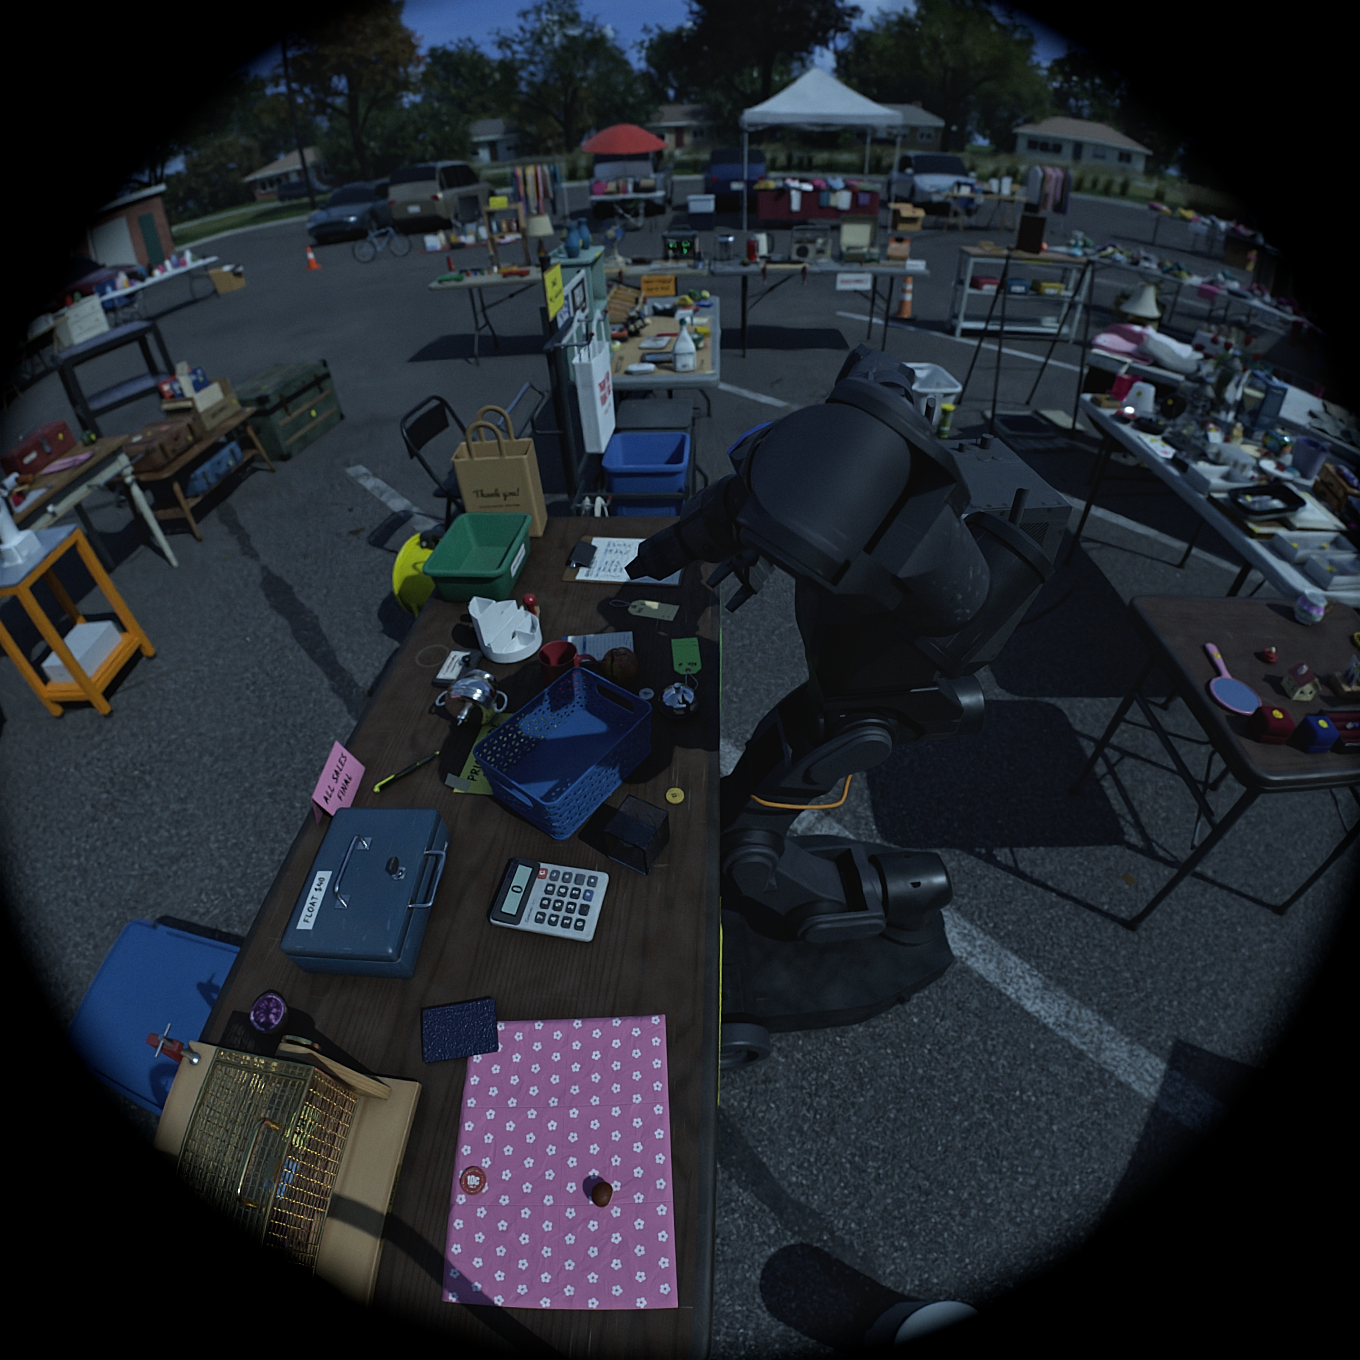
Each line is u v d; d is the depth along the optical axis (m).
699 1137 0.727
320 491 3.836
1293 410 2.629
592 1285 0.606
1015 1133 1.259
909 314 6.539
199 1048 0.781
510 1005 0.858
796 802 1.121
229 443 3.727
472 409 4.800
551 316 1.741
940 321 6.476
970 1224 1.130
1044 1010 1.461
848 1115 1.323
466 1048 0.805
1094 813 1.887
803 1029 1.429
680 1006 0.852
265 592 3.000
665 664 1.388
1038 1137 1.246
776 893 1.334
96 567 2.316
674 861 1.024
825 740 1.024
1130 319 5.516
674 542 0.763
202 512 3.735
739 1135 1.305
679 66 31.173
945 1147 1.255
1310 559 1.560
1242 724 1.180
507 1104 0.758
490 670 1.394
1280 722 1.105
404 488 3.794
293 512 3.640
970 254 5.450
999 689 2.318
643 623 1.502
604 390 2.072
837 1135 1.293
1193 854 1.367
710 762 1.177
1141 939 1.570
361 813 1.006
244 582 3.081
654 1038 0.820
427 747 1.229
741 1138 1.300
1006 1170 1.203
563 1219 0.660
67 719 2.357
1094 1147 1.209
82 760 2.183
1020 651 2.473
